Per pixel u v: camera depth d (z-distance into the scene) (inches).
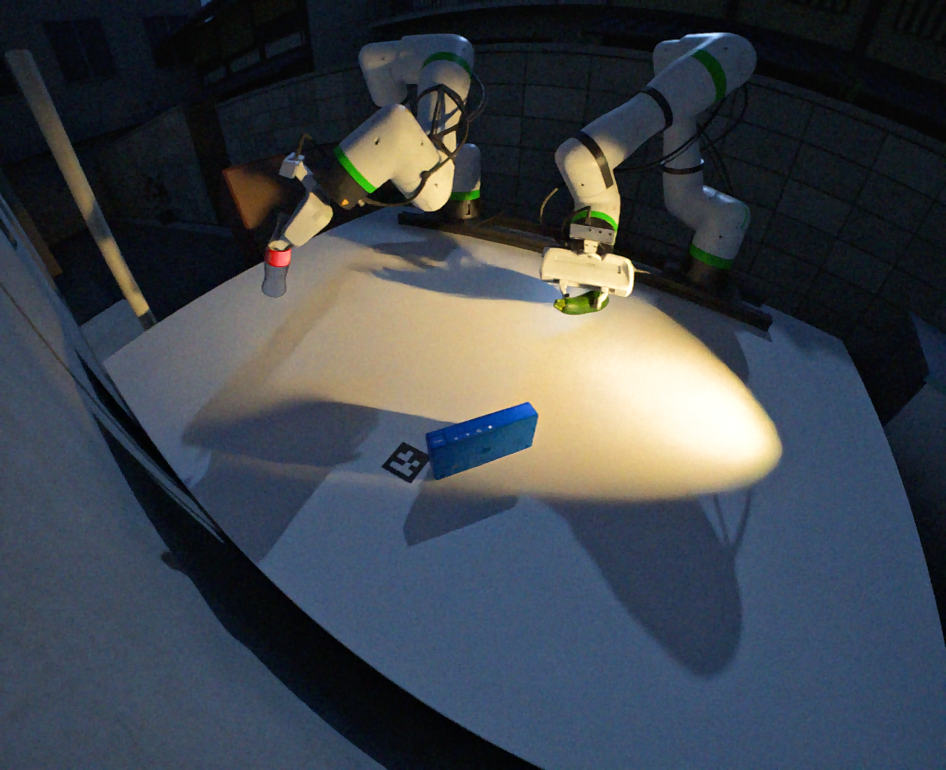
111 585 8.06
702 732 10.18
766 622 13.14
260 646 16.16
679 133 28.11
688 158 29.77
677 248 73.81
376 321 29.59
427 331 28.60
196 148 132.20
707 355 28.14
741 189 57.51
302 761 7.90
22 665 3.02
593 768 9.69
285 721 9.86
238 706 8.42
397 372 25.00
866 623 12.07
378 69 24.99
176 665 7.65
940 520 30.58
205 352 26.60
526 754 10.19
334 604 14.06
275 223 70.53
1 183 95.32
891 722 8.46
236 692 9.22
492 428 17.78
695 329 31.03
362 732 14.19
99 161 211.35
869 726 8.65
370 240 43.71
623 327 30.26
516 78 64.05
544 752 10.23
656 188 67.36
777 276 64.14
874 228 45.29
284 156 68.56
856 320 57.82
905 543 14.91
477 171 41.41
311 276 36.25
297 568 15.04
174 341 27.93
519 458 20.19
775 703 10.44
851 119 36.82
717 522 17.23
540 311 31.35
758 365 27.71
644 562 15.86
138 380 23.94
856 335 59.55
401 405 22.77
